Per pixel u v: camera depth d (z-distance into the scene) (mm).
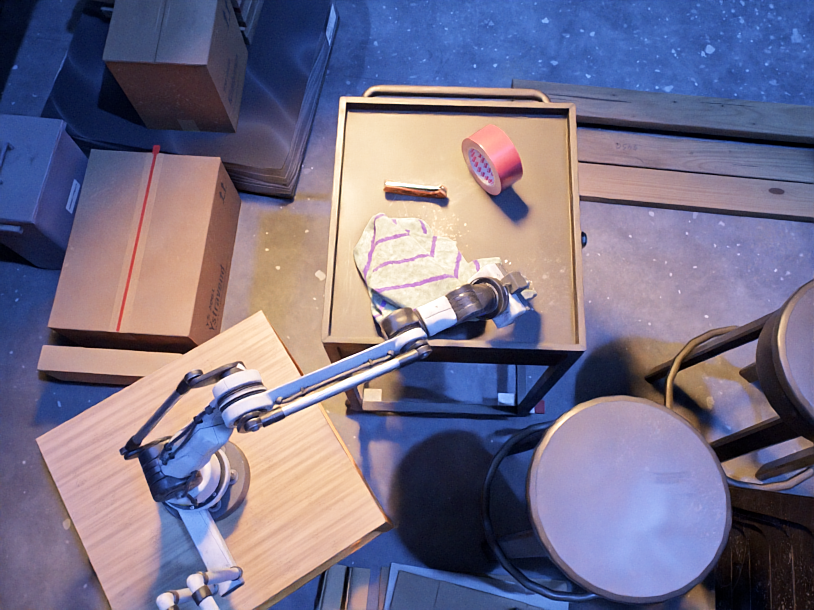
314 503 1280
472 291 1027
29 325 2032
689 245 2113
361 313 1238
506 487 1886
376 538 1844
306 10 2156
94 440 1317
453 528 1852
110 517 1273
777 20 2376
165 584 1237
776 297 2059
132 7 1778
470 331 1228
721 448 1547
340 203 1308
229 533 1264
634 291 2066
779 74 2308
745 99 2277
